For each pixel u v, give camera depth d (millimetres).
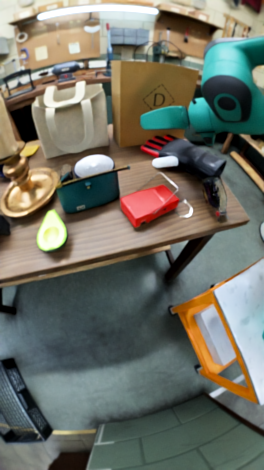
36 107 328
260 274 486
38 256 336
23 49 638
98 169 437
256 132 230
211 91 175
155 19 687
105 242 363
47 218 343
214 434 337
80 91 361
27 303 950
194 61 1228
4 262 320
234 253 1231
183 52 1101
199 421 470
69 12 450
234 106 181
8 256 328
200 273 1138
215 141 2157
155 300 1037
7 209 353
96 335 907
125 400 713
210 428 388
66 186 324
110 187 372
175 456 274
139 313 992
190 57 1177
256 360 346
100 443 417
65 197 342
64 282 1050
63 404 652
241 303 437
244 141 1986
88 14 529
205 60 165
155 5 504
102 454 329
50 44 728
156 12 565
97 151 528
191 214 414
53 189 387
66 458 375
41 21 432
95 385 749
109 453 338
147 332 937
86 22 617
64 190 329
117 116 480
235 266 1176
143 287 1074
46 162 497
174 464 228
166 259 1176
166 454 297
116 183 372
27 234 360
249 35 701
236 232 1332
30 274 321
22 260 327
